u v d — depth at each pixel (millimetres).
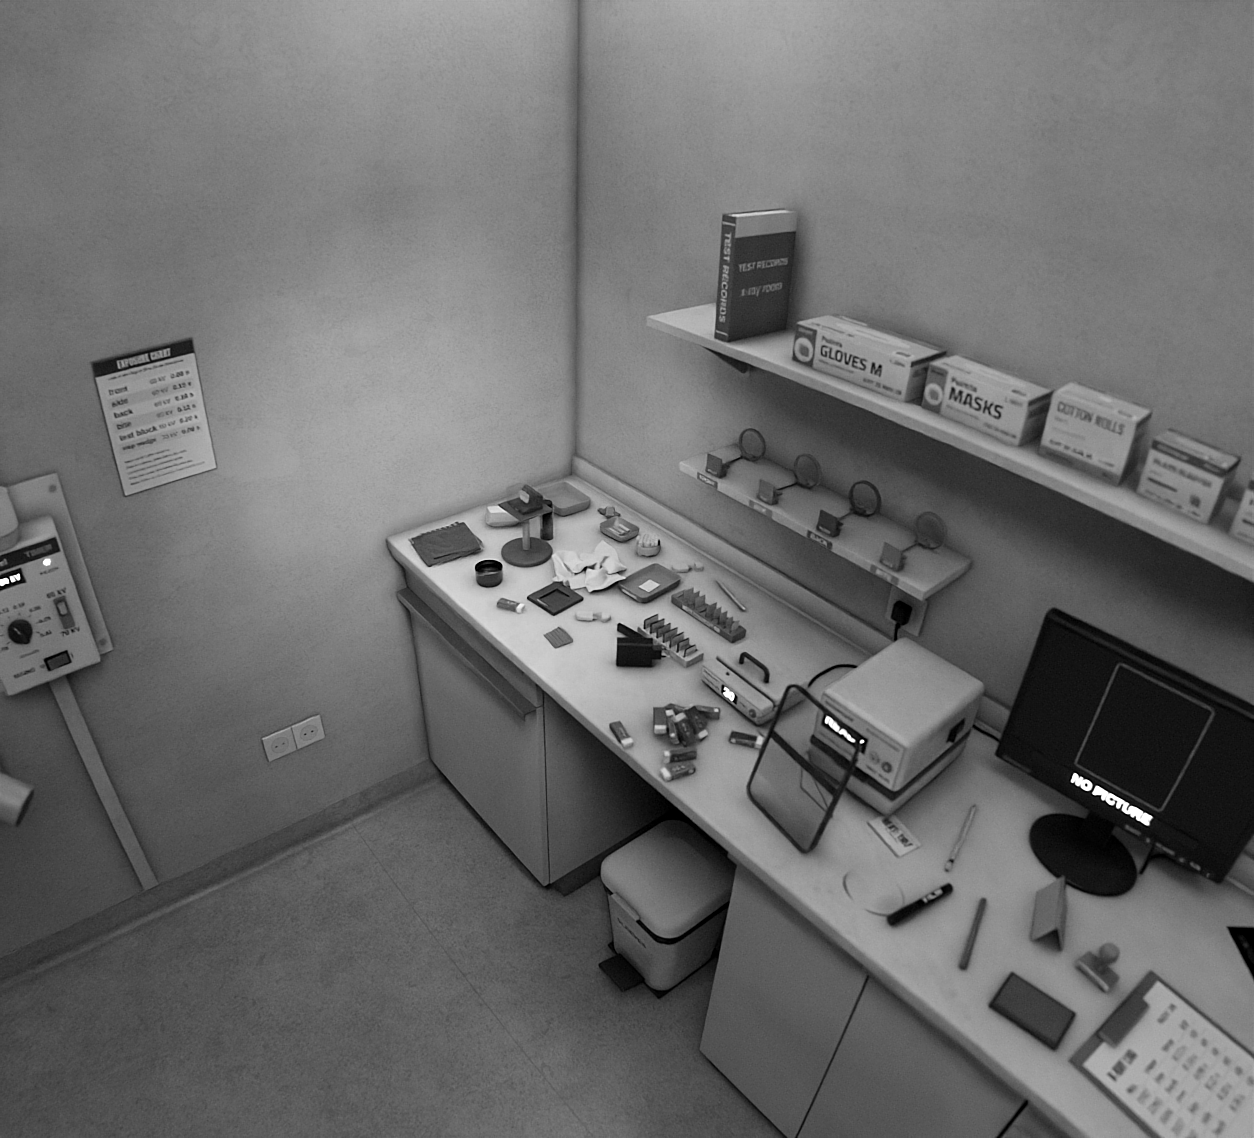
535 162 1960
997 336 1344
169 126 1429
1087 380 1242
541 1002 2017
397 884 2312
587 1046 1917
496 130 1859
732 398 1892
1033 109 1154
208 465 1776
